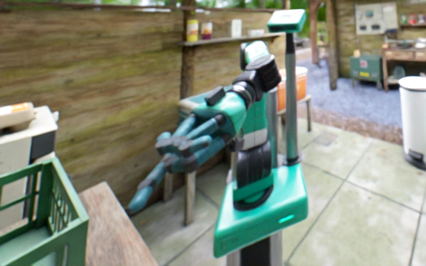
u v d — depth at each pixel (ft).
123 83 4.976
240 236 1.968
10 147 1.984
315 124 8.680
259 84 1.476
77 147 4.305
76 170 4.267
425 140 6.007
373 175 5.659
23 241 1.607
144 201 0.863
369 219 4.417
